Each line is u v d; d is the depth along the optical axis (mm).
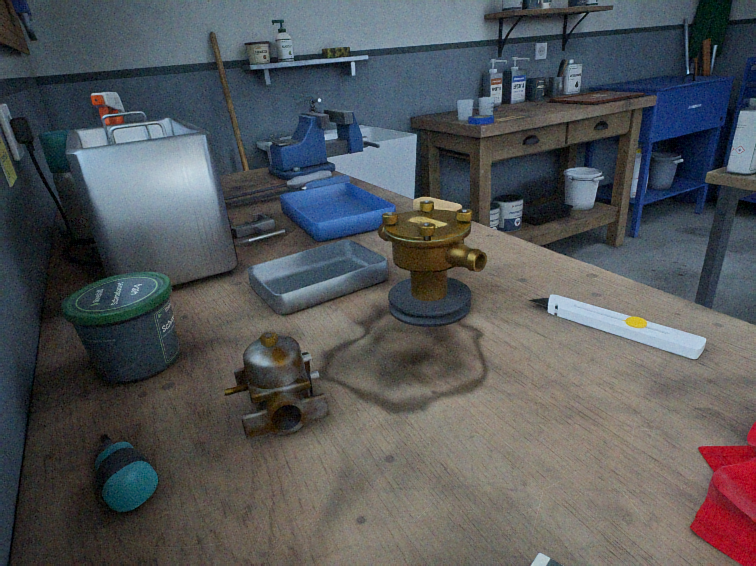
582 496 325
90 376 497
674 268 2627
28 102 1267
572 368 450
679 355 456
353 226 810
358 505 332
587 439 371
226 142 2116
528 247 717
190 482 361
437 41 2454
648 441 364
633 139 2683
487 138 2177
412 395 432
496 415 402
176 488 357
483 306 568
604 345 480
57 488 365
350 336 530
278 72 2125
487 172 2244
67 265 791
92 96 830
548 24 2762
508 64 2716
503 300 577
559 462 353
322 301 602
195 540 317
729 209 1379
